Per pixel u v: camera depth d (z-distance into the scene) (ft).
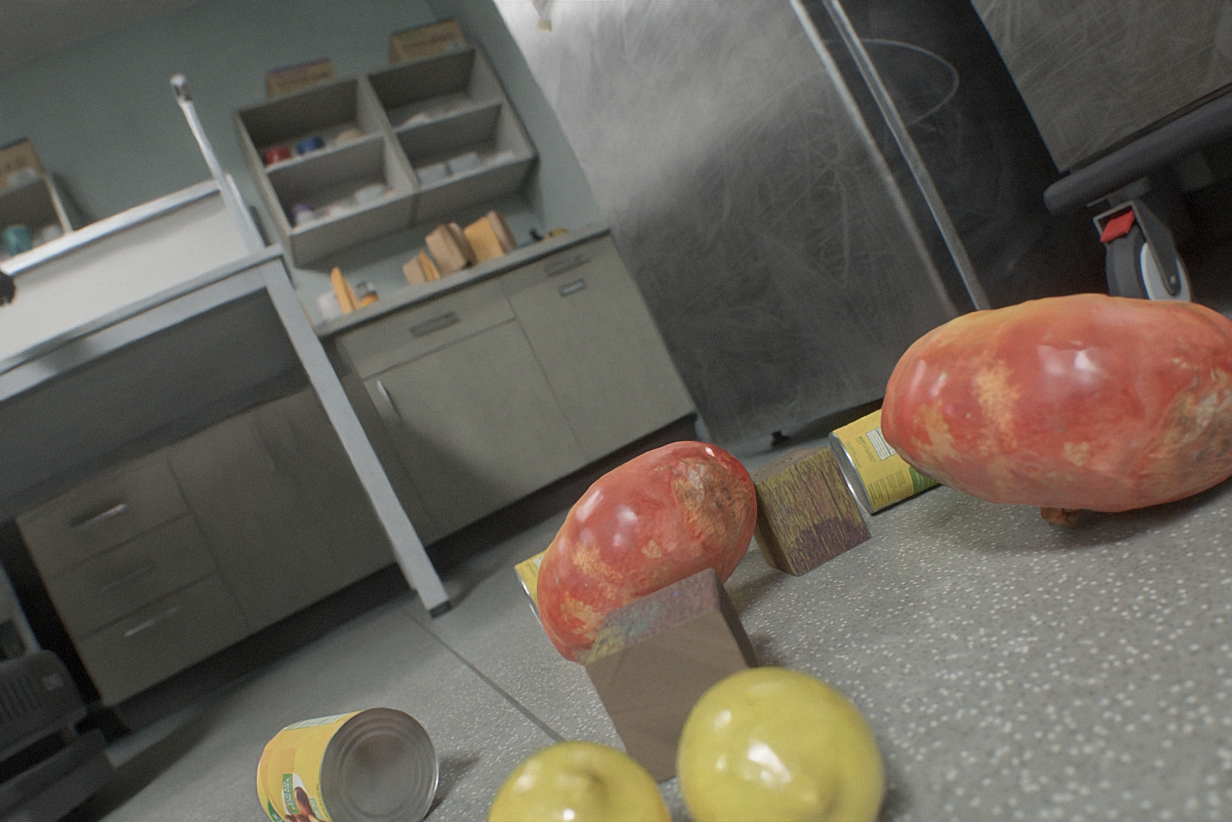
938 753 0.783
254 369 5.783
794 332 3.345
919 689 0.936
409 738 1.350
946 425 1.023
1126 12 1.533
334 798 1.209
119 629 6.421
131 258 6.104
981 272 2.628
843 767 0.616
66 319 5.896
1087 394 0.868
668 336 4.333
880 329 2.882
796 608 1.470
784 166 2.922
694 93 3.172
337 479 7.266
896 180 2.527
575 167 8.809
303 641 7.198
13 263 5.695
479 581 5.027
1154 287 1.752
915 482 1.769
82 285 5.957
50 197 7.668
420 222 9.716
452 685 2.293
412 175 8.775
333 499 7.232
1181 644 0.723
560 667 1.892
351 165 9.064
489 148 10.189
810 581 1.593
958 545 1.361
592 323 8.429
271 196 8.159
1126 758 0.616
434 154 9.873
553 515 8.180
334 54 9.610
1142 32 1.525
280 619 7.145
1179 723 0.616
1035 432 0.918
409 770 1.327
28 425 4.401
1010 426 0.944
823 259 2.979
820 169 2.766
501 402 7.945
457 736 1.732
